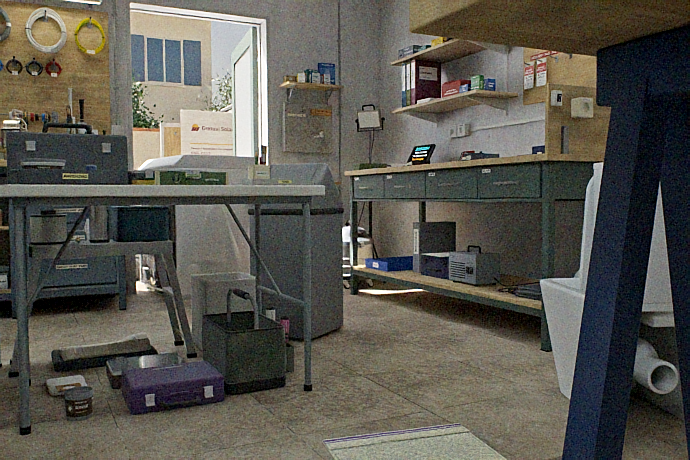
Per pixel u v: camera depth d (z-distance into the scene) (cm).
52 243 250.1
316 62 506.2
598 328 40.7
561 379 216.5
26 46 412.7
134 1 442.9
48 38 418.2
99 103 433.8
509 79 388.9
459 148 435.9
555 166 272.8
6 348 288.4
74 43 425.3
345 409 202.2
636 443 172.8
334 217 316.1
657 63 39.6
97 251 249.9
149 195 191.7
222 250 432.2
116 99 438.1
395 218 515.0
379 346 287.4
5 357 271.9
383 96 526.8
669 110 43.1
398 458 162.9
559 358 216.5
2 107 408.0
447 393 218.0
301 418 194.2
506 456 164.7
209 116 855.6
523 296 297.6
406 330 321.6
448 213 449.5
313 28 503.8
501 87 395.6
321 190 216.9
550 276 274.1
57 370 247.3
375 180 408.3
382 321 345.4
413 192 368.2
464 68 428.5
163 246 261.4
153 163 450.9
